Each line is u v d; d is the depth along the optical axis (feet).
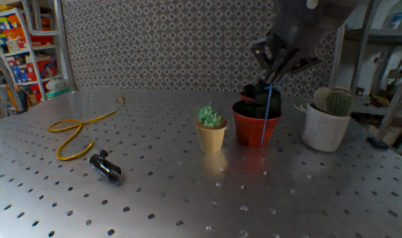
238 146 1.473
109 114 2.192
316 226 0.722
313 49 0.720
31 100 6.038
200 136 1.352
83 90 3.843
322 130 1.267
